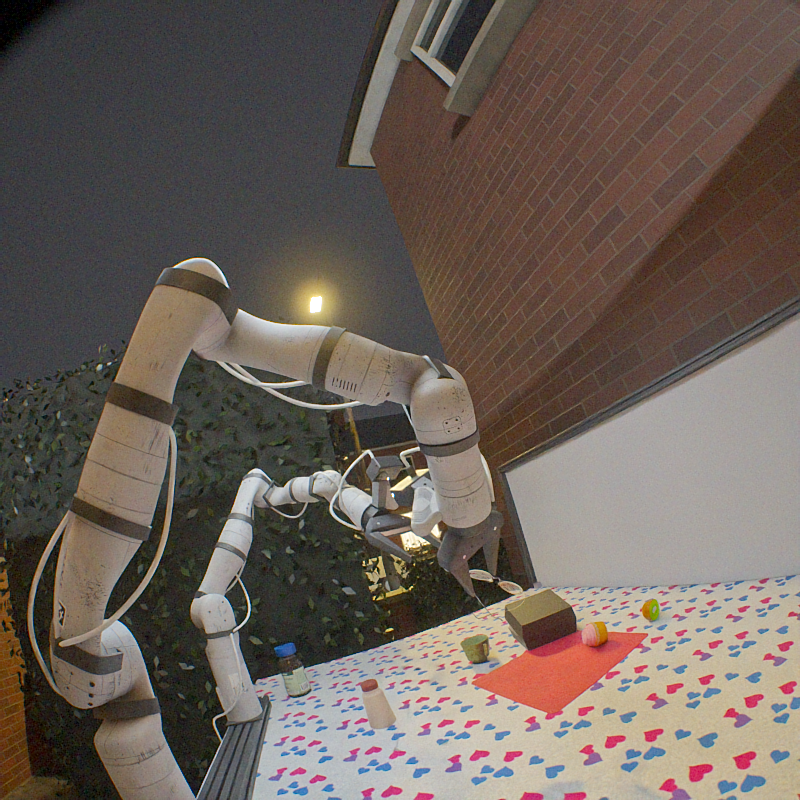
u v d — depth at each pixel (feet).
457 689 2.553
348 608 5.667
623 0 1.223
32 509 3.823
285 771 1.657
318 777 1.579
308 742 2.050
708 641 1.778
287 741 2.085
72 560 0.734
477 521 1.596
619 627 2.683
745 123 1.318
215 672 2.277
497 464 6.479
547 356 4.736
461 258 5.985
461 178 5.257
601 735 1.397
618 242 3.167
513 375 5.522
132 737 0.733
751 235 1.859
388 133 7.300
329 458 5.726
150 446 0.911
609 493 3.744
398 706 2.474
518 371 5.388
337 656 5.384
